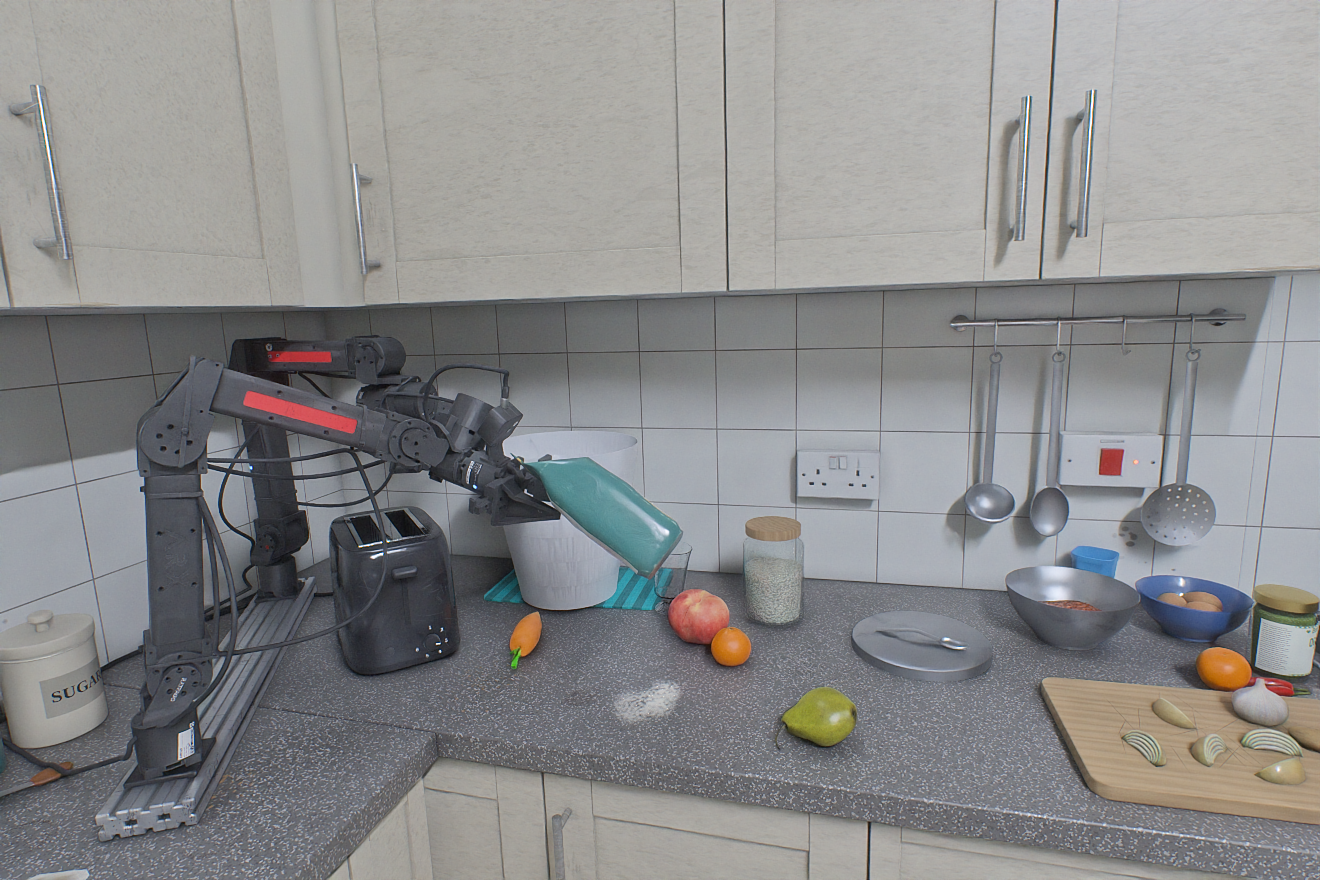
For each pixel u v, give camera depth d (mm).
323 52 1129
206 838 732
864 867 816
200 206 915
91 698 934
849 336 1281
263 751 879
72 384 1061
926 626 1115
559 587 1244
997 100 882
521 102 1046
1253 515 1165
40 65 732
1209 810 722
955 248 925
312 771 837
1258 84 816
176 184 882
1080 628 1023
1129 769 766
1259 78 815
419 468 1238
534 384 1459
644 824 891
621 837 904
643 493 1440
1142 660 1030
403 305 1237
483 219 1095
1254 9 805
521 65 1036
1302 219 824
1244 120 826
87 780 832
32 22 718
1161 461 1186
